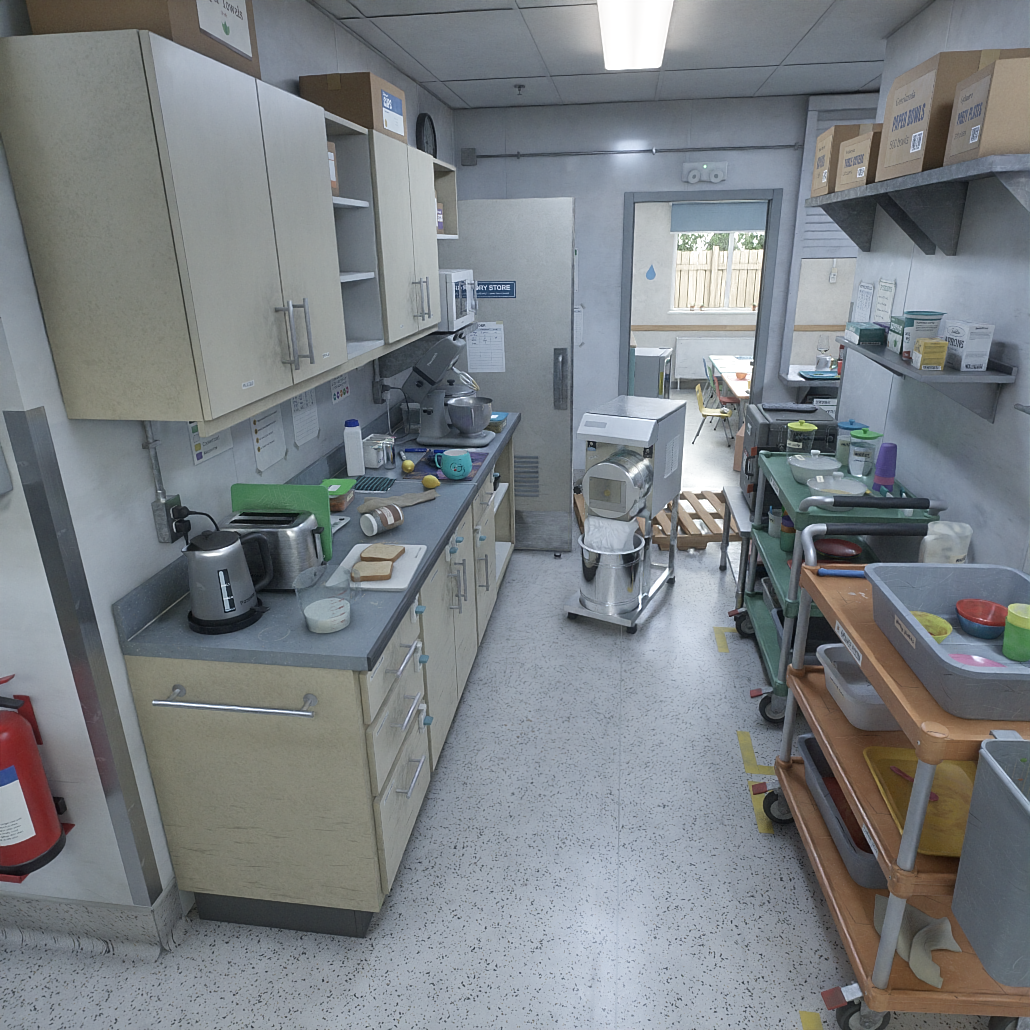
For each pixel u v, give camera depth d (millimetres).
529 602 3843
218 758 1834
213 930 2024
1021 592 1746
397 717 1987
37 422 1484
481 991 1848
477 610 3094
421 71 3764
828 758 1880
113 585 1727
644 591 3635
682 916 2044
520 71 3797
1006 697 1410
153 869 1913
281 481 2568
